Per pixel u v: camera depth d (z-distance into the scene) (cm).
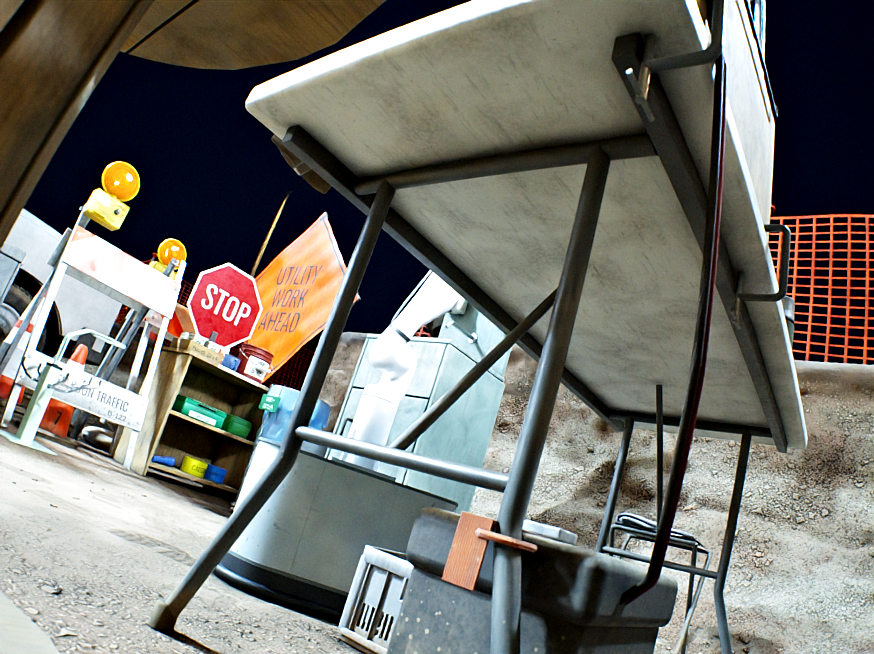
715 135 48.7
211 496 283.4
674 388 135.7
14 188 32.5
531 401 54.9
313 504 113.0
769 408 119.6
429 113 70.2
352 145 81.9
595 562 48.6
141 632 64.2
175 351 277.4
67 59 31.7
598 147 63.4
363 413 139.0
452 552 51.7
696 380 44.8
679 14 46.1
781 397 119.6
